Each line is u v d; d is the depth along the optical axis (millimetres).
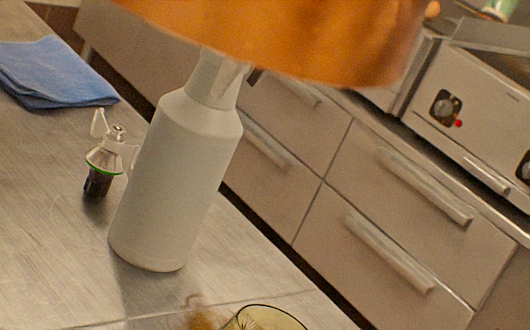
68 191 984
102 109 994
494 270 2296
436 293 2418
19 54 1221
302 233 2753
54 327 777
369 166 2573
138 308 848
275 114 2830
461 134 2376
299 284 1003
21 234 879
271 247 1053
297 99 2765
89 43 3532
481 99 2334
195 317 870
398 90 2521
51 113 1134
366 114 2571
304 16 265
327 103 2682
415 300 2465
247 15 261
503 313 2304
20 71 1174
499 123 2298
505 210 2318
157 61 3240
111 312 826
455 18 2804
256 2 260
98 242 920
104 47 3463
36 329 766
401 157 2496
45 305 798
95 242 917
